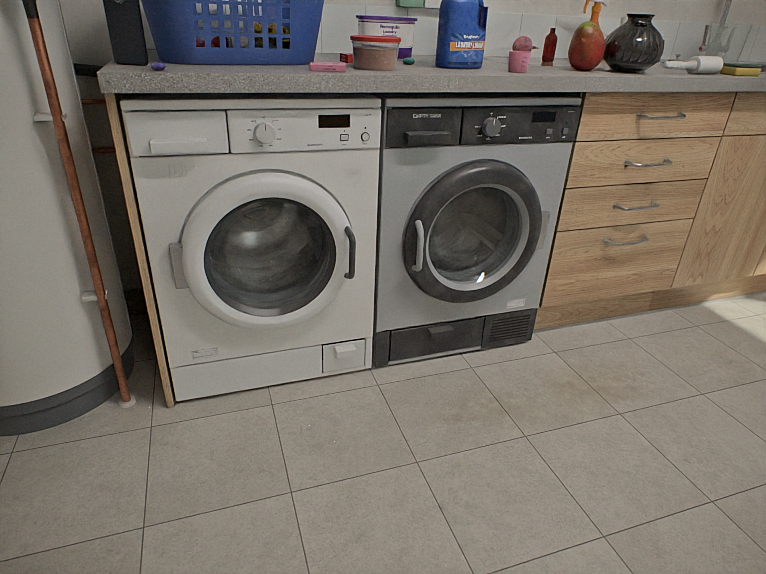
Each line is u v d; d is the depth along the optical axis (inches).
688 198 70.91
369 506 48.71
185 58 48.57
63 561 42.71
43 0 44.41
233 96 48.27
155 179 47.69
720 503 50.77
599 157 62.87
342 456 54.00
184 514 47.10
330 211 52.92
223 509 47.74
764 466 55.31
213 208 48.96
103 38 60.67
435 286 61.60
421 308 64.64
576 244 68.08
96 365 56.88
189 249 50.03
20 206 45.95
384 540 45.66
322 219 53.33
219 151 48.18
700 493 51.75
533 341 74.69
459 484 51.44
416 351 67.66
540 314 75.43
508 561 44.41
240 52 49.88
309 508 48.23
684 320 81.86
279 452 54.11
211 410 59.22
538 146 59.45
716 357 73.10
